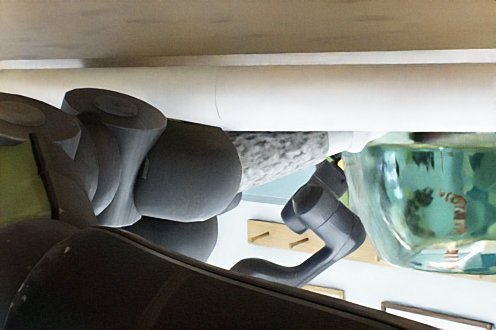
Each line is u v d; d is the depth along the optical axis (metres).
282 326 0.108
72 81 0.282
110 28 0.147
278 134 0.276
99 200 0.155
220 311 0.110
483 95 0.238
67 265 0.114
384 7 0.112
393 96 0.246
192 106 0.268
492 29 0.103
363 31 0.115
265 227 4.110
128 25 0.144
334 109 0.253
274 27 0.124
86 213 0.130
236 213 4.256
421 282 3.605
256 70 0.261
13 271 0.117
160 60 0.144
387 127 0.252
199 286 0.113
